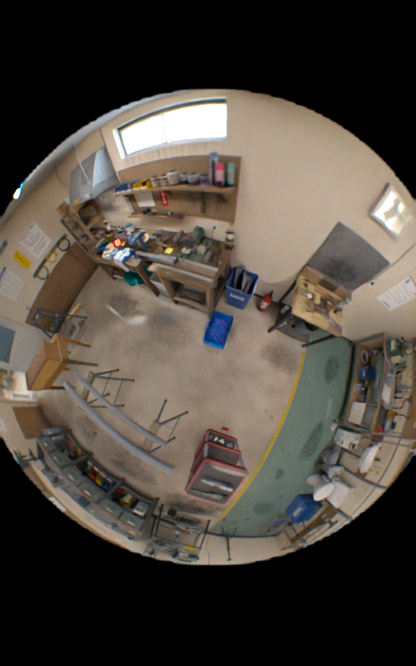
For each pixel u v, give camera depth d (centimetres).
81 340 194.4
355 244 66.7
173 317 204.5
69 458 102.0
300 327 165.1
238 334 194.5
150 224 149.7
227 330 189.7
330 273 107.6
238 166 59.8
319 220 71.9
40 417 119.0
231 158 54.9
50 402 149.0
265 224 101.4
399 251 37.2
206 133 40.8
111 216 145.3
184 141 48.0
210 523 86.5
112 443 139.4
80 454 109.6
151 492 111.8
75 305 220.5
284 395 164.9
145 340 193.7
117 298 219.6
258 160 51.2
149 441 91.8
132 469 126.1
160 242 145.5
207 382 174.4
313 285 128.3
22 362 108.2
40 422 109.1
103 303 217.7
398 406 62.8
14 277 68.5
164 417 158.6
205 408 163.2
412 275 36.3
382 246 49.0
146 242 147.3
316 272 114.6
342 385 161.6
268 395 166.3
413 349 63.9
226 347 189.0
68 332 199.8
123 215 141.3
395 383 78.4
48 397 152.0
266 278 168.2
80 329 201.6
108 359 184.0
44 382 95.9
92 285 234.8
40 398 147.4
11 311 77.2
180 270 128.2
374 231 46.1
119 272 209.2
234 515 94.6
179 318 203.8
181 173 75.3
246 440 146.8
